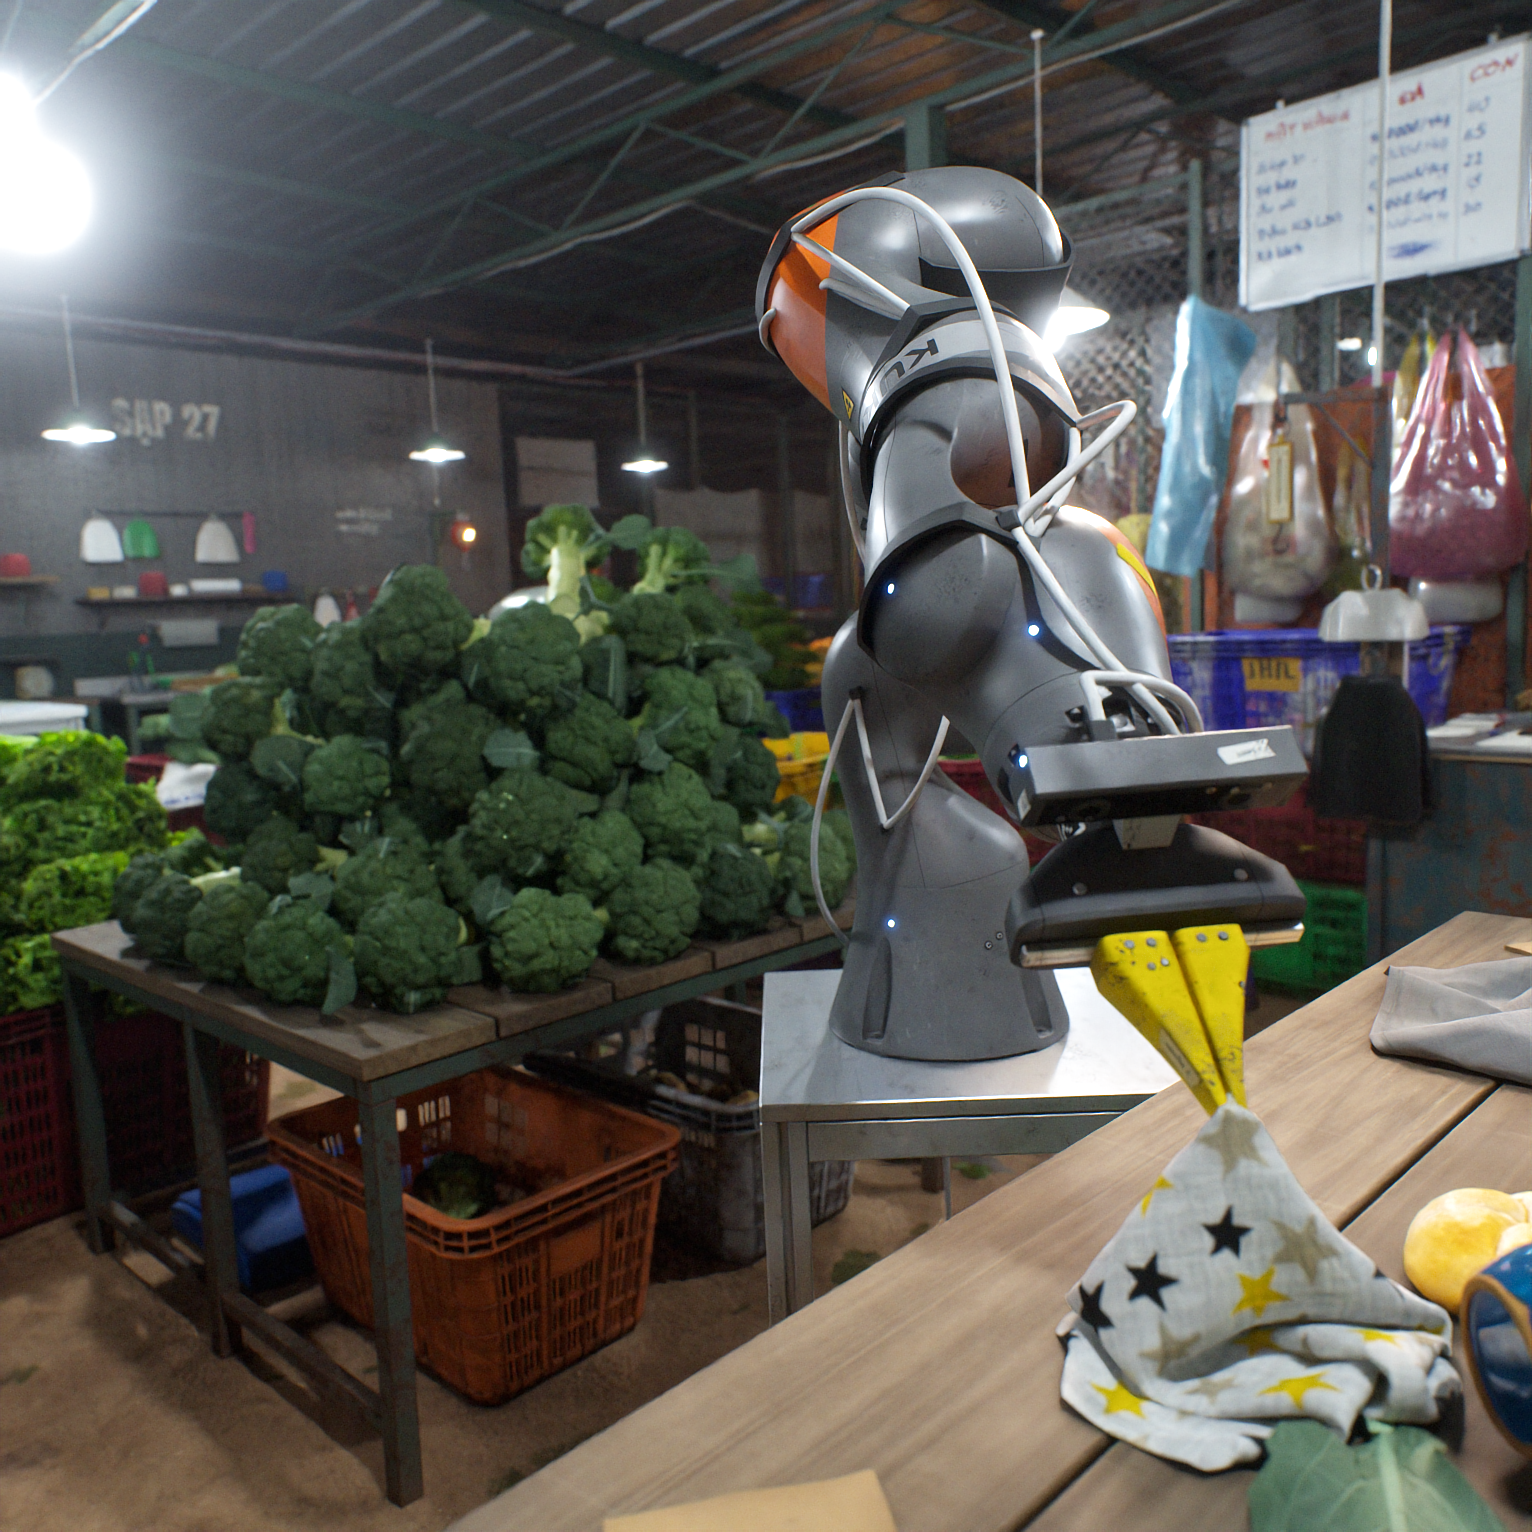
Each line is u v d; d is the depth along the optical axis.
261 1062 2.875
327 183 6.481
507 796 1.927
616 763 2.116
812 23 4.952
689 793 2.135
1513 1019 0.853
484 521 8.711
